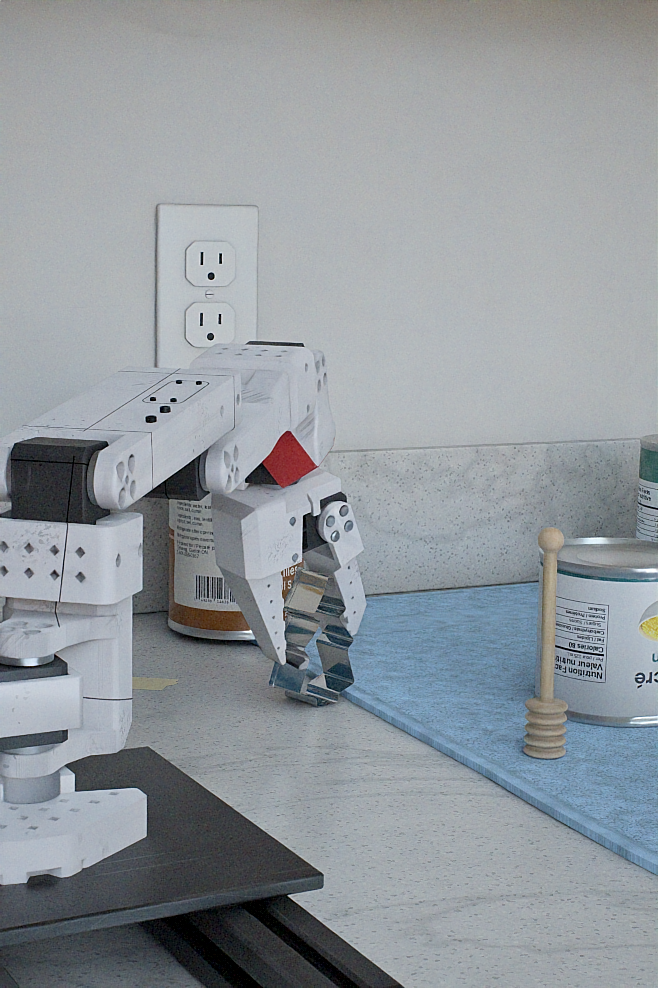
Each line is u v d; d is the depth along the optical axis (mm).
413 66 1176
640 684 883
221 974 574
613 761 831
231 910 578
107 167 1098
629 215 1265
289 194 1152
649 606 877
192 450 694
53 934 552
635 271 1275
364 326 1189
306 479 894
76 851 591
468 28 1189
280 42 1133
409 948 625
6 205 1075
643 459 1141
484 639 1067
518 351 1243
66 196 1090
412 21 1170
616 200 1259
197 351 1135
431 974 604
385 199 1182
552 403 1262
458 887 683
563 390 1264
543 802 771
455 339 1220
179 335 1128
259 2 1123
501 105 1208
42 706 607
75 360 1108
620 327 1276
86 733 640
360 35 1156
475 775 821
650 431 1301
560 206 1240
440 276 1208
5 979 522
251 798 782
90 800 620
